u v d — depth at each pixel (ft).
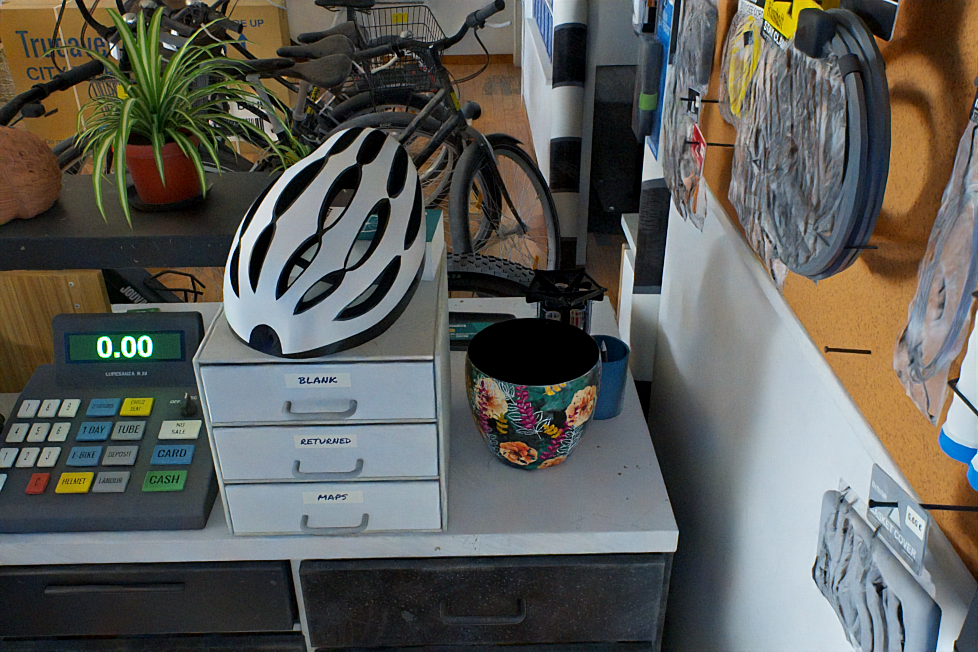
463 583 3.481
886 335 2.126
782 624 3.019
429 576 3.458
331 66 9.043
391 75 11.874
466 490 3.644
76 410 3.753
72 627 3.585
